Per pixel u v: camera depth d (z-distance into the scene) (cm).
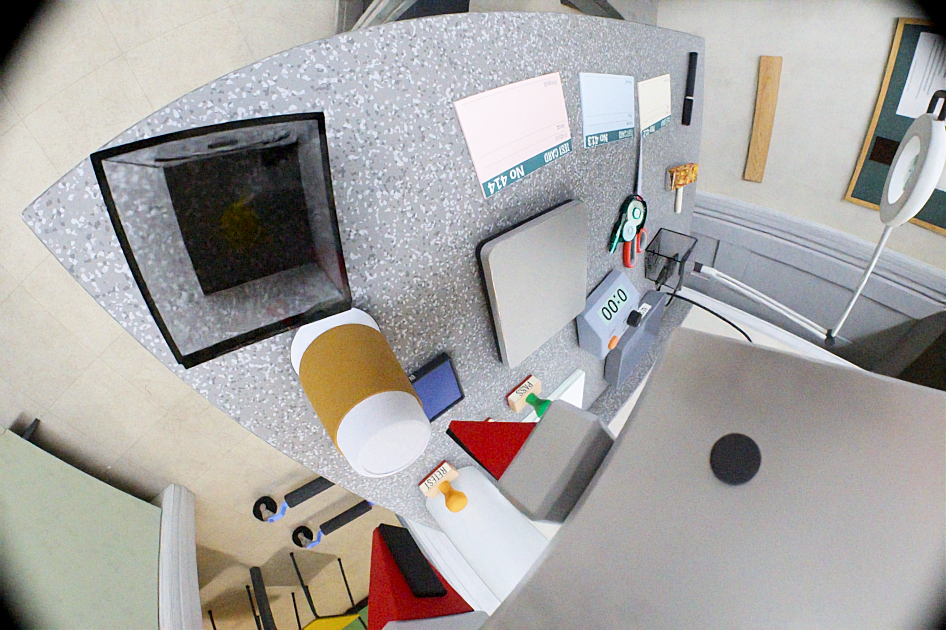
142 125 7.5
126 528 51.1
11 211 24.5
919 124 15.2
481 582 45.3
